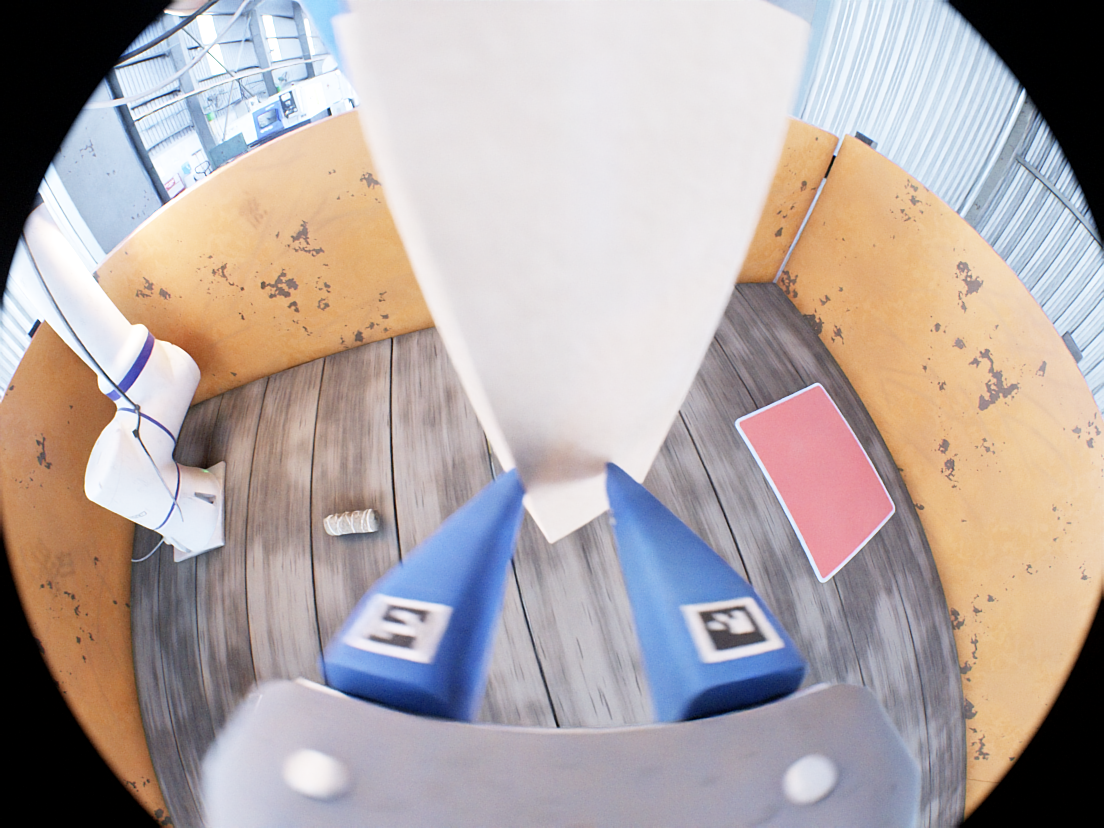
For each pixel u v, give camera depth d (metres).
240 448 0.589
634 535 0.087
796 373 0.724
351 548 0.509
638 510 0.098
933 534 0.485
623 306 0.072
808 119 1.002
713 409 0.664
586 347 0.076
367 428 0.626
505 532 0.096
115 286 0.287
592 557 0.523
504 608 0.480
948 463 0.448
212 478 0.517
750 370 0.720
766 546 0.526
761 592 0.485
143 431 0.330
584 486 0.162
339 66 0.070
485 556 0.075
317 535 0.514
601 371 0.088
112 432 0.270
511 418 0.079
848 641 0.420
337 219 0.471
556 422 0.096
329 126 0.330
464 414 0.647
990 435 0.335
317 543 0.507
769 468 0.597
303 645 0.412
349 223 0.488
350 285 0.597
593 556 0.524
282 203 0.398
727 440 0.630
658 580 0.064
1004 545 0.283
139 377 0.319
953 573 0.411
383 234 0.533
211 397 0.662
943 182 1.239
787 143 0.505
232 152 3.544
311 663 0.398
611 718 0.393
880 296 0.564
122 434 0.283
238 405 0.646
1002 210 1.012
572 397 0.090
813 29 0.569
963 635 0.339
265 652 0.390
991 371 0.318
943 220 0.332
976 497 0.370
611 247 0.057
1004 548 0.281
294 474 0.569
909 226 0.420
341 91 6.288
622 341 0.083
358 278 0.591
